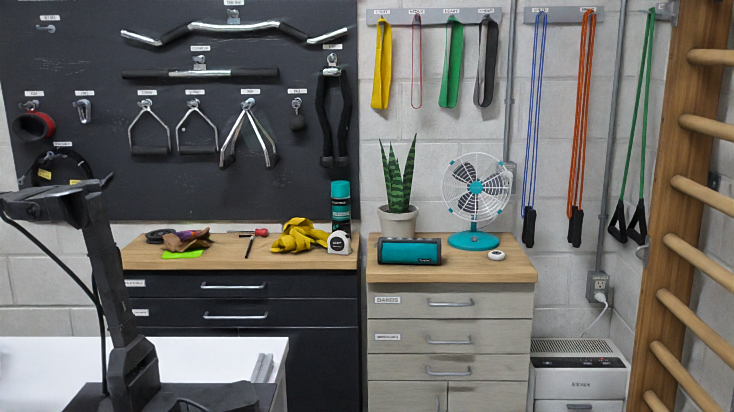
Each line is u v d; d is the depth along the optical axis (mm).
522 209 2090
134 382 933
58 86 1996
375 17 1915
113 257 924
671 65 1414
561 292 2170
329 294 1907
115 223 2140
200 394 1048
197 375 1276
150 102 1982
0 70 1987
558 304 2183
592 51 1885
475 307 1799
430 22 1915
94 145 2047
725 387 1462
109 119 2022
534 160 2042
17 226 906
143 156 2054
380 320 1818
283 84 1977
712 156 1515
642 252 1922
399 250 1785
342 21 1919
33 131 2039
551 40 1936
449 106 1974
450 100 1978
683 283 1551
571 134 2016
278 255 1902
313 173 2056
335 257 1879
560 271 2148
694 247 1524
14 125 1974
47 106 2015
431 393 1881
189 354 1362
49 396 1207
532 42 1939
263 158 2046
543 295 2174
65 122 2028
